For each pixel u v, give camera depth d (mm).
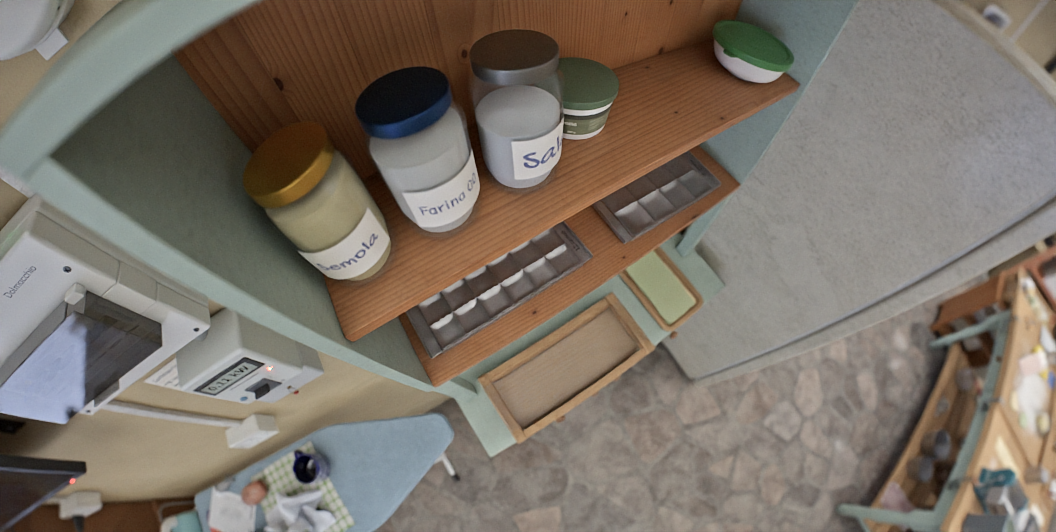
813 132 581
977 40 219
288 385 540
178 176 144
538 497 1485
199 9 69
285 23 211
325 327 274
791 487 1375
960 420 1185
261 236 231
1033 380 705
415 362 548
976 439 763
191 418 516
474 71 257
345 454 851
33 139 50
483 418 884
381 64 296
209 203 171
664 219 693
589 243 685
